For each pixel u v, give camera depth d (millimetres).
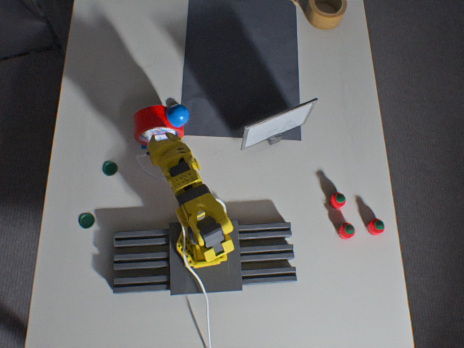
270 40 1092
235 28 1098
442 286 1635
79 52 1044
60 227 891
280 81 1051
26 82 1825
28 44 1488
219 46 1075
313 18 1096
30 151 1717
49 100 1803
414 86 1948
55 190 918
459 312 1604
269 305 864
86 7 1092
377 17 2075
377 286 892
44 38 1491
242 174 960
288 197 948
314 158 985
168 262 852
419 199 1755
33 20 1429
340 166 982
